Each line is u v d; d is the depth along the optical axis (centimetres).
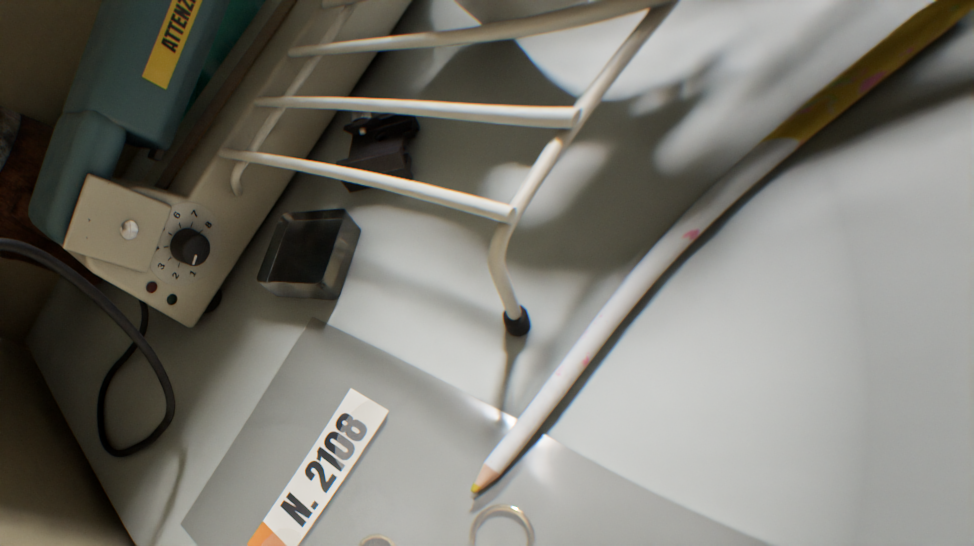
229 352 30.7
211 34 23.7
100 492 38.3
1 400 42.0
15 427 39.1
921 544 10.6
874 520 10.9
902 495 10.8
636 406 14.4
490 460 16.8
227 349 30.9
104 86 22.3
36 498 31.8
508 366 18.2
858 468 11.2
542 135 19.5
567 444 15.8
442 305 21.2
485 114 14.8
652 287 15.0
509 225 13.8
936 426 10.9
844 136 13.3
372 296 24.2
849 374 11.7
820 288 12.5
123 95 22.6
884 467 11.1
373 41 20.0
